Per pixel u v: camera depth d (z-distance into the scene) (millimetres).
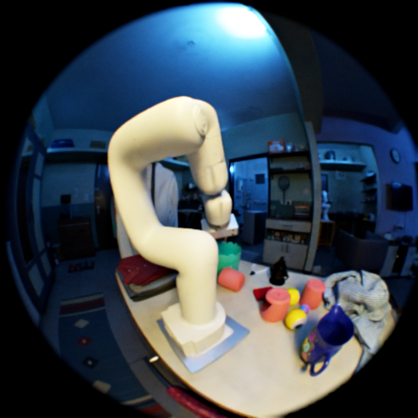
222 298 393
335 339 92
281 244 1792
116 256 1998
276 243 1846
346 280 235
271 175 2058
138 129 108
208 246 188
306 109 967
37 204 436
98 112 1133
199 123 115
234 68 870
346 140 1074
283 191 1954
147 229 210
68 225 1304
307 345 110
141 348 473
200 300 186
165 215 892
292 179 1877
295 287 402
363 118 633
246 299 380
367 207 1684
